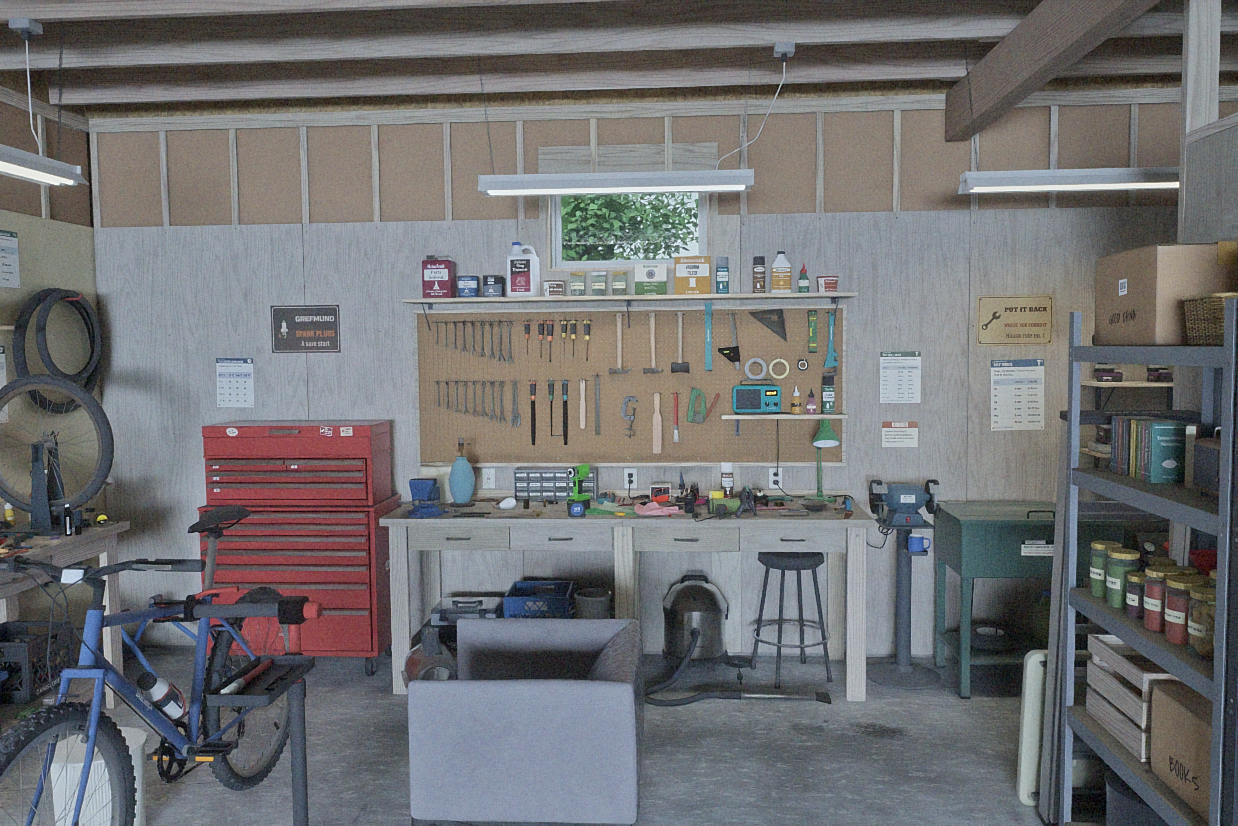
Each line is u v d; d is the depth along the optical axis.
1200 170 3.114
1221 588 2.194
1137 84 4.950
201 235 5.294
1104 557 2.976
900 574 4.818
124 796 2.416
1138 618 2.741
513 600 4.785
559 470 5.044
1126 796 2.833
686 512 4.663
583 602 4.751
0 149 3.323
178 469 5.393
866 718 4.340
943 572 4.969
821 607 4.816
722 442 5.141
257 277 5.287
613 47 4.147
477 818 2.847
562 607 4.774
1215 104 3.187
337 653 4.897
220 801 3.609
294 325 5.288
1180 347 2.376
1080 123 4.943
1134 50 4.609
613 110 5.090
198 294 5.317
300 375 5.307
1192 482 2.612
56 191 5.046
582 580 5.271
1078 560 4.474
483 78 4.800
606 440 5.185
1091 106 4.933
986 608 5.124
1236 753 2.178
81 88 4.950
